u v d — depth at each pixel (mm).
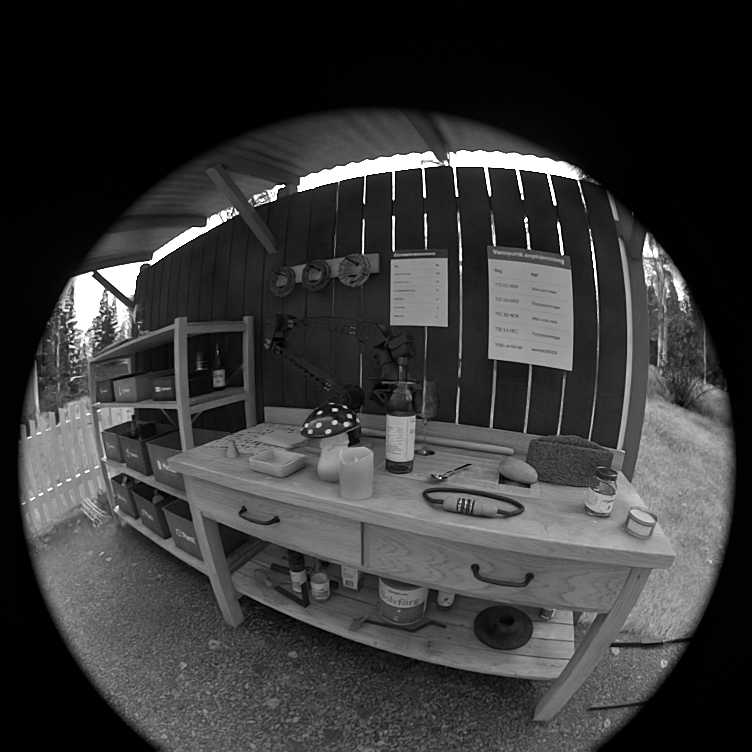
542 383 990
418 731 827
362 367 1229
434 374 1133
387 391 890
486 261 919
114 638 975
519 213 794
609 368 865
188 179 793
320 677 1063
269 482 820
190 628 1197
